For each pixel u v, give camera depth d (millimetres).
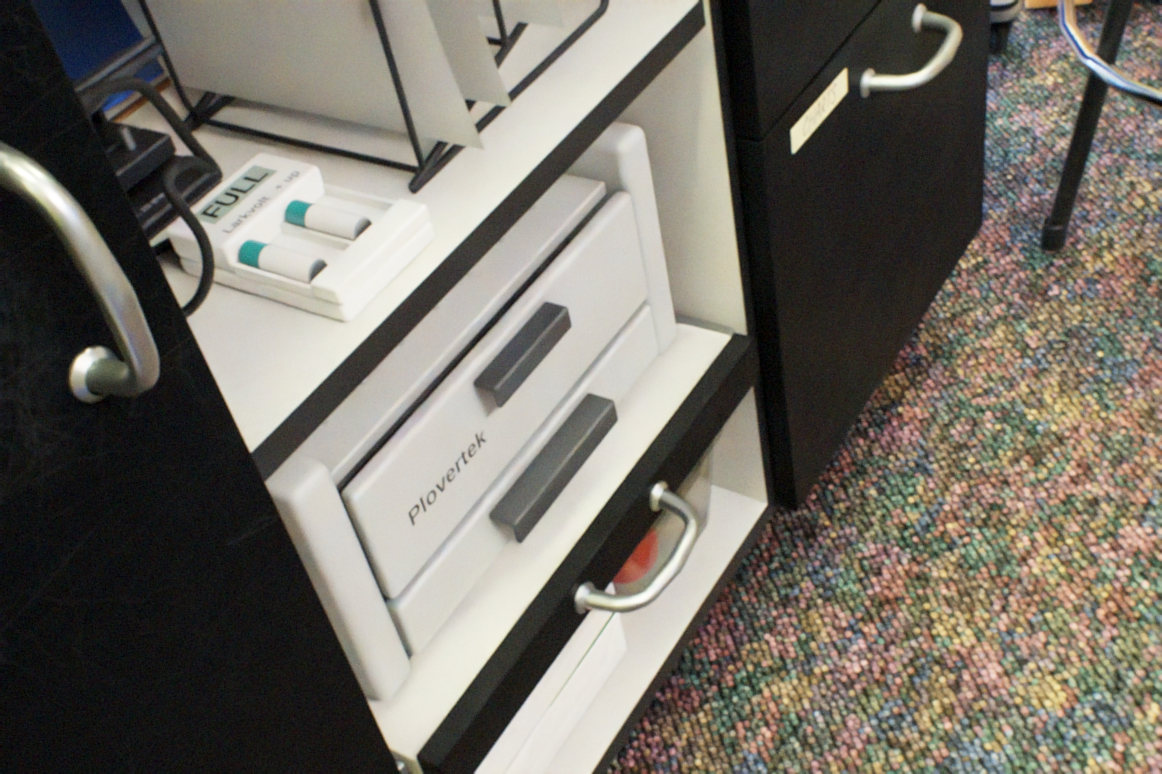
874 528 1269
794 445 1114
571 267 862
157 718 577
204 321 697
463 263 713
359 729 702
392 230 686
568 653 990
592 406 908
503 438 848
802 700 1150
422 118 745
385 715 827
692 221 982
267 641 622
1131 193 1551
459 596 853
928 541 1247
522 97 801
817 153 998
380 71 731
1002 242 1531
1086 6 1849
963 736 1101
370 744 714
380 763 726
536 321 831
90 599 529
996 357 1402
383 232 686
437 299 702
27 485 490
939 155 1224
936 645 1166
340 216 696
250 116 843
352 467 766
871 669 1160
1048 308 1440
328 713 676
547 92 800
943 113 1203
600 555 888
